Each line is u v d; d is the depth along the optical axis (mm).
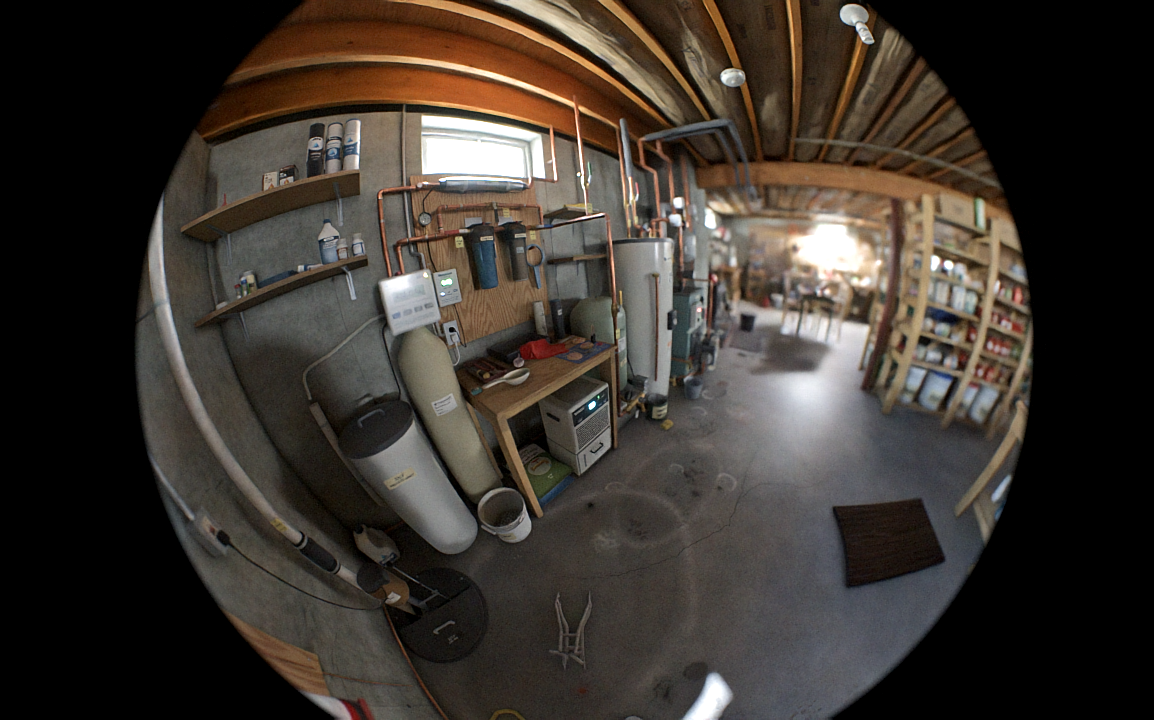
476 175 1008
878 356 1316
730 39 326
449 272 1009
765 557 680
